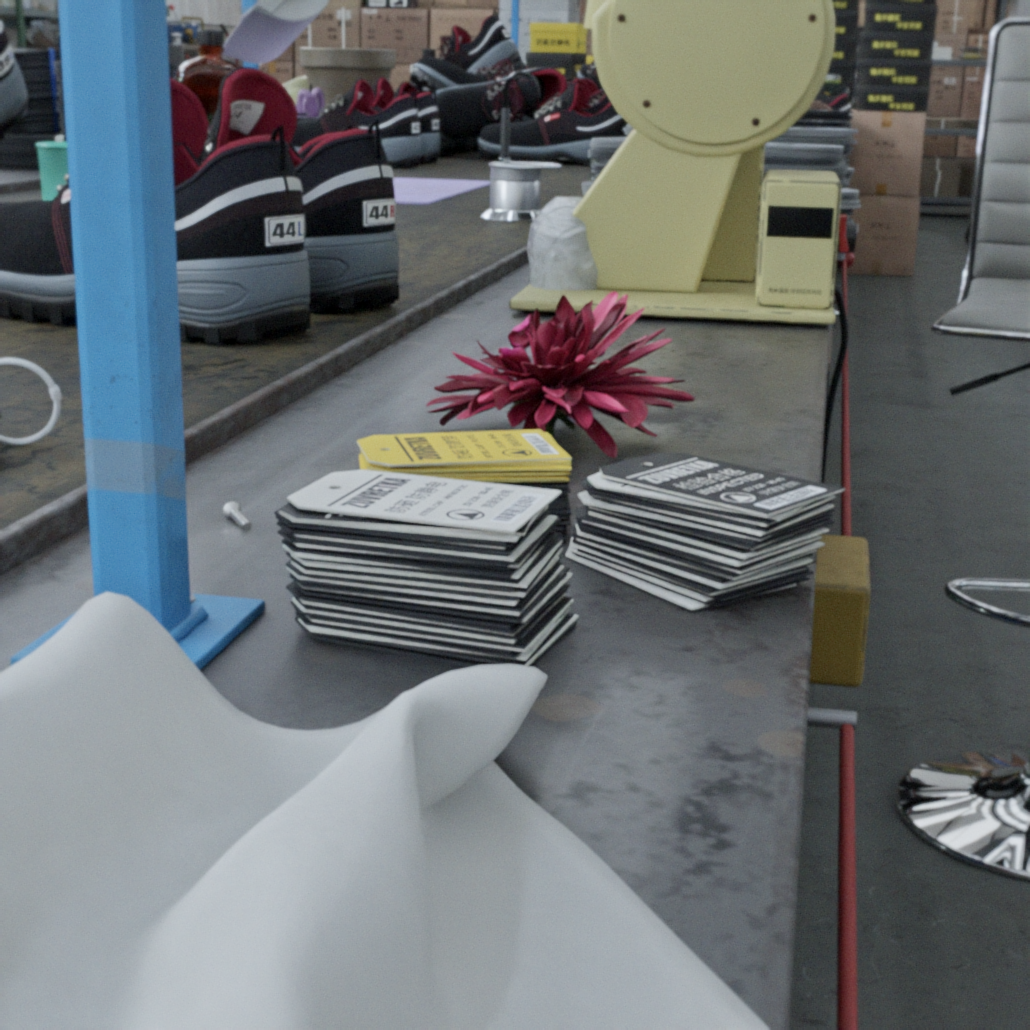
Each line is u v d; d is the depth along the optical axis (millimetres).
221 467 709
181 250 998
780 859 367
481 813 384
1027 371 5104
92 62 437
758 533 526
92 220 450
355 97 2720
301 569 493
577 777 407
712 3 1134
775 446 771
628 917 339
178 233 998
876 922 1769
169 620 485
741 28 1136
